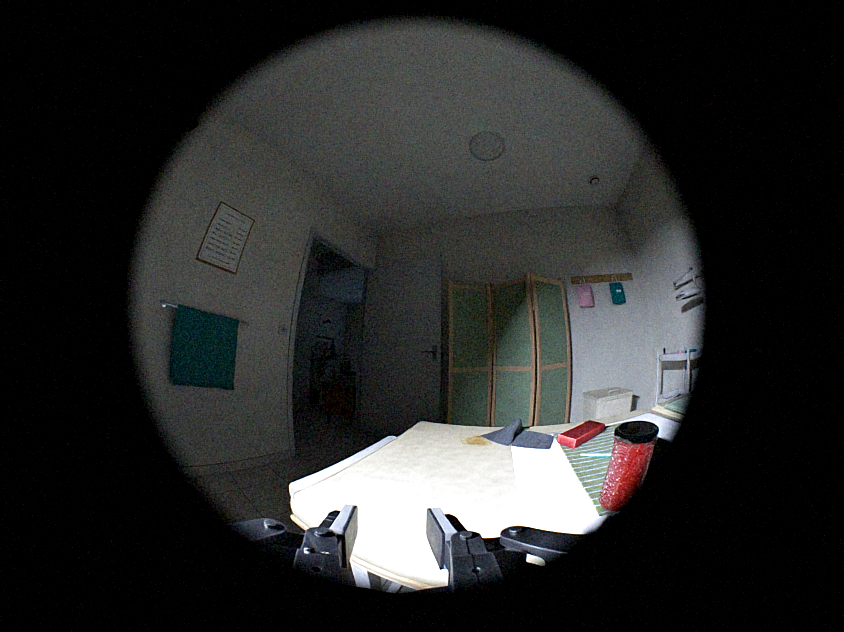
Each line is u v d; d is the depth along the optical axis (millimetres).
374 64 633
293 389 2504
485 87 765
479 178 1656
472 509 225
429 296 2030
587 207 1651
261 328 1190
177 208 539
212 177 722
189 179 561
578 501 159
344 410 2124
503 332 1671
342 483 297
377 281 2407
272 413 1140
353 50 506
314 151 1305
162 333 502
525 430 578
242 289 1062
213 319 795
